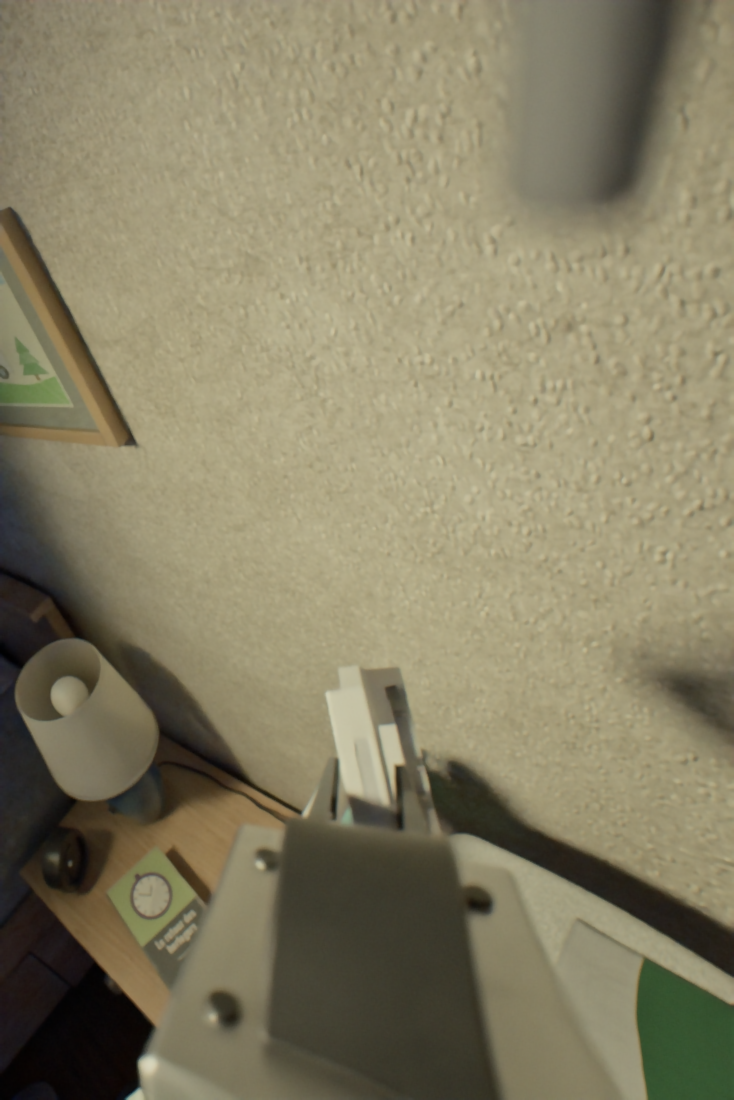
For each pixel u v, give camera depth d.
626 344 0.220
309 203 0.309
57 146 0.428
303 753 0.683
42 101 0.412
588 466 0.260
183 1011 0.076
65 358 0.549
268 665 0.626
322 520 0.439
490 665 0.378
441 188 0.252
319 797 0.171
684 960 0.289
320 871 0.083
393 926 0.071
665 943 0.297
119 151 0.388
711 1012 0.274
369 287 0.309
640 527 0.250
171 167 0.365
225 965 0.085
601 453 0.251
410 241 0.278
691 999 0.279
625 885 0.374
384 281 0.301
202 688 0.801
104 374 0.550
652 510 0.242
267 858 0.112
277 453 0.437
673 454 0.223
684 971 0.287
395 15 0.225
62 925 1.008
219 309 0.402
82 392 0.560
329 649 0.522
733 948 0.333
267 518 0.488
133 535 0.691
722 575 0.227
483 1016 0.060
